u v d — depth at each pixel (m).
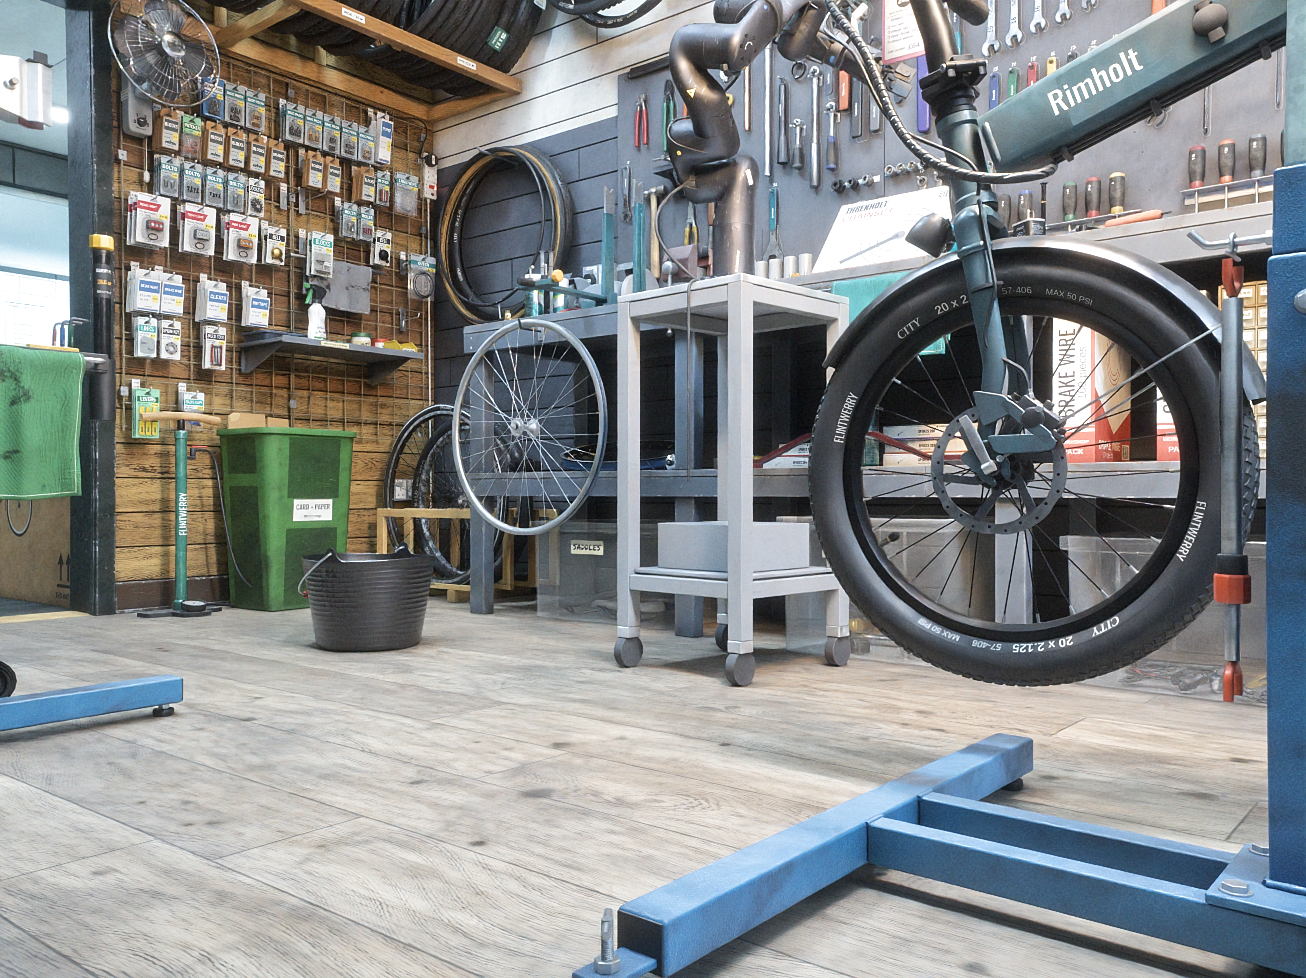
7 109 1.987
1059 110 1.236
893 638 1.349
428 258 4.142
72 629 3.003
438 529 4.155
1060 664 1.225
